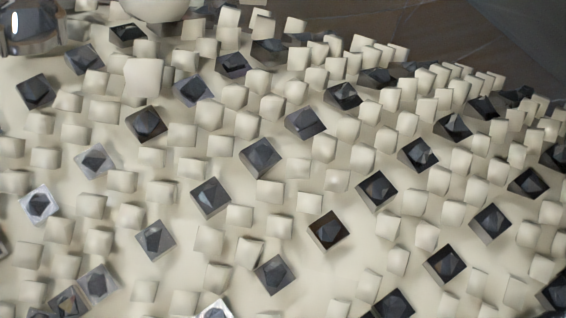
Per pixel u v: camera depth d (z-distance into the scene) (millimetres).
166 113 91
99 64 91
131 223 85
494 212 88
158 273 87
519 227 89
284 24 277
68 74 92
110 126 90
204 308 86
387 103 92
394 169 91
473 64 288
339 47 97
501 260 89
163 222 87
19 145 87
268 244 87
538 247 90
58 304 85
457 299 86
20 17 88
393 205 89
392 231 86
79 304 85
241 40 100
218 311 85
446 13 285
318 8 278
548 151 94
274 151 88
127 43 93
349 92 92
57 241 85
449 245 87
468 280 88
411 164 89
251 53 96
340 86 93
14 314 86
